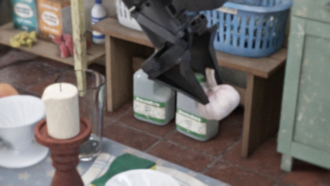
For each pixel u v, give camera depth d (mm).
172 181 920
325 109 2401
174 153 2771
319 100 2402
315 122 2449
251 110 2626
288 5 2515
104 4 3427
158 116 2967
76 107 755
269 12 2492
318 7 2250
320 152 2478
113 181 918
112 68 3005
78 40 3017
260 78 2616
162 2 788
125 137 2889
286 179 2595
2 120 1135
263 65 2539
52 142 746
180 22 792
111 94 3059
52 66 3587
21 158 1114
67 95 739
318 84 2378
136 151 1154
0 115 1134
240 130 2955
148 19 786
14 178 1072
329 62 2317
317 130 2457
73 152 778
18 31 3481
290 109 2482
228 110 815
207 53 842
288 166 2634
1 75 3473
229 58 2599
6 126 1055
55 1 3273
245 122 2661
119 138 2881
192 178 1076
